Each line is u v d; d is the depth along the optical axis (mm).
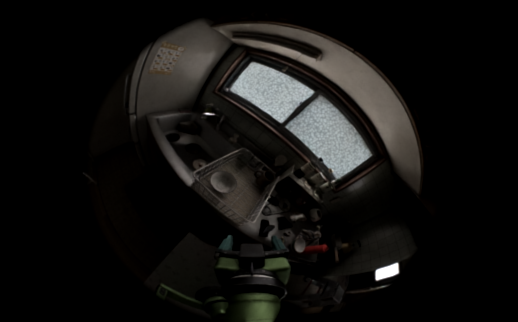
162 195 672
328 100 453
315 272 532
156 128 346
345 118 467
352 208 674
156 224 453
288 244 414
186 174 365
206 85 594
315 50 136
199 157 659
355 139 501
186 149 654
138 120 289
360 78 142
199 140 757
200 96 677
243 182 523
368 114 308
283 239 403
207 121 717
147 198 524
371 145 448
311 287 554
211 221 523
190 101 622
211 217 454
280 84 526
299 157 666
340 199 669
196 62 283
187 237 255
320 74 322
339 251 509
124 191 326
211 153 760
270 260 85
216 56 328
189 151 677
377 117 252
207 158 703
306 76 395
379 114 221
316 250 340
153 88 218
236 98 680
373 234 449
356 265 300
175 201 751
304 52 170
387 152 351
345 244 526
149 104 291
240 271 57
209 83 572
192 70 335
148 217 429
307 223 620
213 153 774
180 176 339
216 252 100
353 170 594
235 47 307
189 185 346
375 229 472
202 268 182
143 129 387
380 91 113
